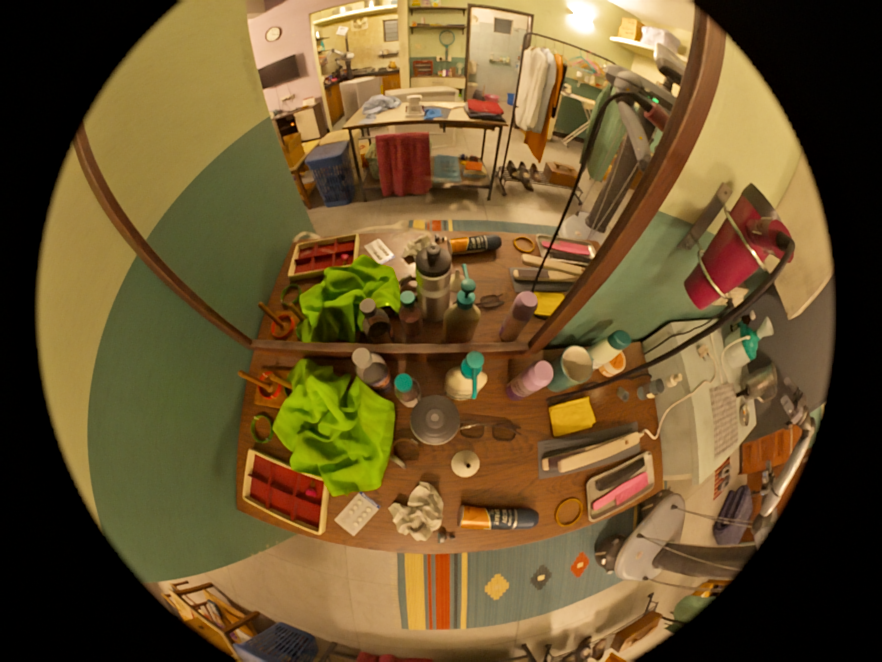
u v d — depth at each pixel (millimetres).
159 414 208
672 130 89
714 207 159
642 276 314
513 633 417
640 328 504
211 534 203
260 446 415
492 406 484
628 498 338
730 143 76
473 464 407
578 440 432
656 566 342
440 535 333
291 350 450
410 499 379
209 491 266
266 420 448
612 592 455
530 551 754
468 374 345
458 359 526
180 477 205
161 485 148
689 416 335
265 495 351
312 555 714
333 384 401
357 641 366
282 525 323
